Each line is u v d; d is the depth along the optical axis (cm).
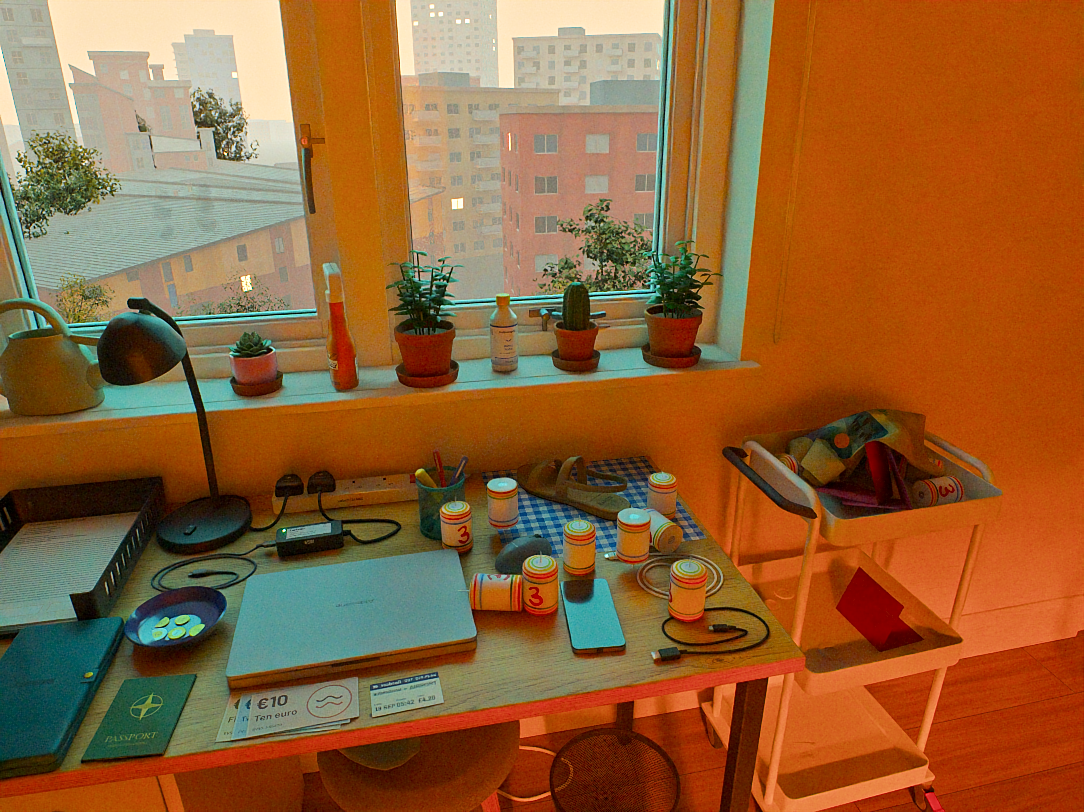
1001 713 175.1
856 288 146.3
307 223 136.8
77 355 122.0
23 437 123.5
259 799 118.1
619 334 154.2
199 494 133.9
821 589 157.3
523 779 159.8
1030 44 134.5
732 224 145.2
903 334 152.8
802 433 148.0
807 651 139.1
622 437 148.0
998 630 192.4
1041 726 170.9
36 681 84.7
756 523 163.5
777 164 133.2
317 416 133.0
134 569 110.8
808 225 139.0
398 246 141.2
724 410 150.6
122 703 84.4
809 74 122.9
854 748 155.6
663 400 146.7
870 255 144.2
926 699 180.0
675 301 140.7
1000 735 168.8
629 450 149.4
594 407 144.1
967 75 134.2
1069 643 198.0
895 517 116.7
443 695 86.3
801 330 147.3
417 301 131.4
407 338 129.9
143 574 109.5
